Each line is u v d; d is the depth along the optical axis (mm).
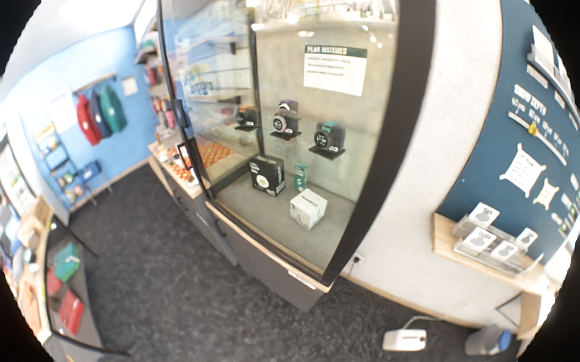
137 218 1491
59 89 770
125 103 1844
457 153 347
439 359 364
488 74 183
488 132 245
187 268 1122
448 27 198
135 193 1835
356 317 825
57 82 692
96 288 718
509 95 152
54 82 641
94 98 1159
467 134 303
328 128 338
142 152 2402
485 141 261
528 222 166
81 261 678
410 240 601
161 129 1837
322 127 348
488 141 253
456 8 146
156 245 1256
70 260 557
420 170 457
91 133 1279
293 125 425
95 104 1192
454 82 269
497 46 118
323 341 719
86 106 1187
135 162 2336
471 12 120
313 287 470
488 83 195
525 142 150
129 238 1261
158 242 1286
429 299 656
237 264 1195
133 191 1867
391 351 567
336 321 823
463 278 452
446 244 359
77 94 1082
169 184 1206
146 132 2351
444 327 556
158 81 1288
